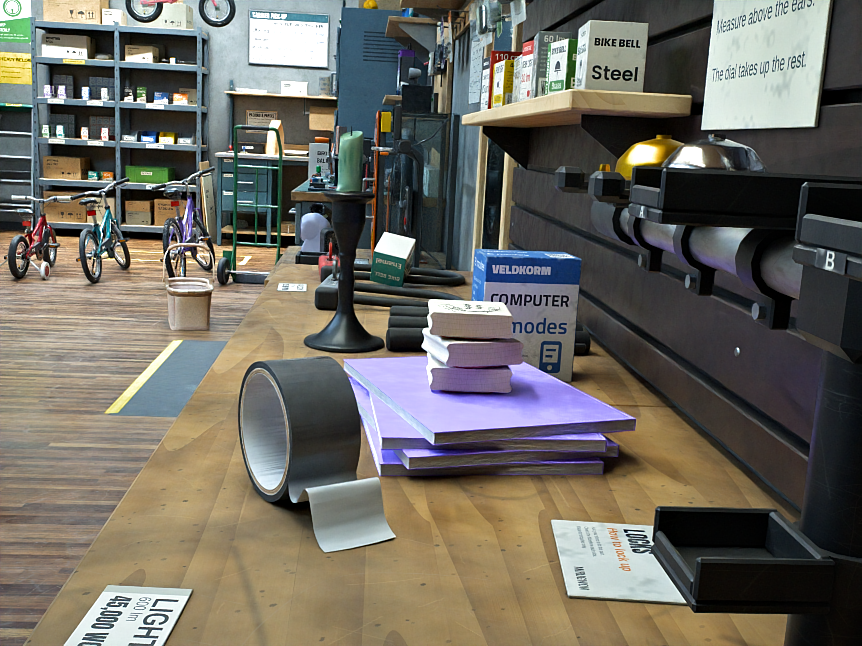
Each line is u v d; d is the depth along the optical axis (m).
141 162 9.711
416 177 2.743
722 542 0.330
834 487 0.299
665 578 0.538
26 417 3.576
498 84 1.462
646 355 0.959
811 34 0.621
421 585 0.518
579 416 0.731
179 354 4.692
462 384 0.773
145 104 9.164
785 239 0.355
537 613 0.494
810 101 0.618
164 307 5.923
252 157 9.070
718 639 0.477
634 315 1.006
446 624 0.478
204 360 4.596
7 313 5.488
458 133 2.968
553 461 0.706
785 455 0.642
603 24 0.868
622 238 0.563
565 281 0.967
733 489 0.694
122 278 6.971
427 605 0.496
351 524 0.575
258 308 1.316
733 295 0.776
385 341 1.143
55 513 2.709
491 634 0.470
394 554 0.555
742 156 0.423
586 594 0.514
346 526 0.573
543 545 0.579
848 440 0.294
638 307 0.992
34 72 9.040
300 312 1.302
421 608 0.493
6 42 9.404
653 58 0.973
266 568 0.529
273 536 0.572
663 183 0.340
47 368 4.305
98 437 3.389
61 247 8.539
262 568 0.529
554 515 0.627
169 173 9.419
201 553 0.544
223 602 0.488
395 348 1.087
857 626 0.303
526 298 0.964
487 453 0.691
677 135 0.889
